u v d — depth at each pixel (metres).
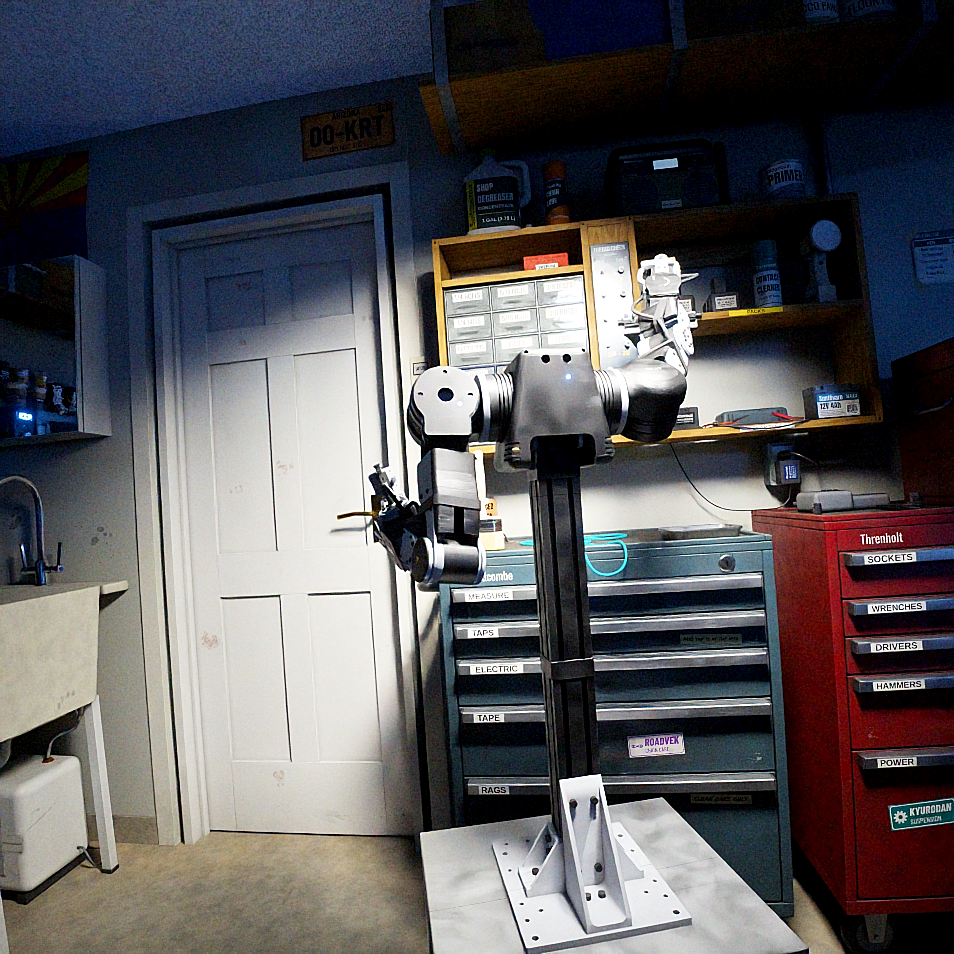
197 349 2.007
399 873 1.677
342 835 1.899
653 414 0.863
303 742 1.917
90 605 1.744
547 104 1.553
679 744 1.206
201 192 1.931
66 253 1.992
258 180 1.903
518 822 1.043
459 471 0.802
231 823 1.945
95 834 1.919
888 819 1.144
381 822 1.873
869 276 1.633
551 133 1.685
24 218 2.009
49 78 1.701
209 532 1.982
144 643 1.908
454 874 0.903
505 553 1.269
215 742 1.960
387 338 1.828
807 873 1.491
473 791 1.238
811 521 1.242
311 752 1.912
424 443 0.825
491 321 1.592
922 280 1.610
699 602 1.210
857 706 1.160
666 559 1.222
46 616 1.583
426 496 0.799
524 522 1.752
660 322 1.058
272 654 1.954
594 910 0.773
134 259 1.952
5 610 1.457
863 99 1.580
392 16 1.600
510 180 1.628
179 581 1.936
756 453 1.664
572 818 0.826
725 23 1.385
